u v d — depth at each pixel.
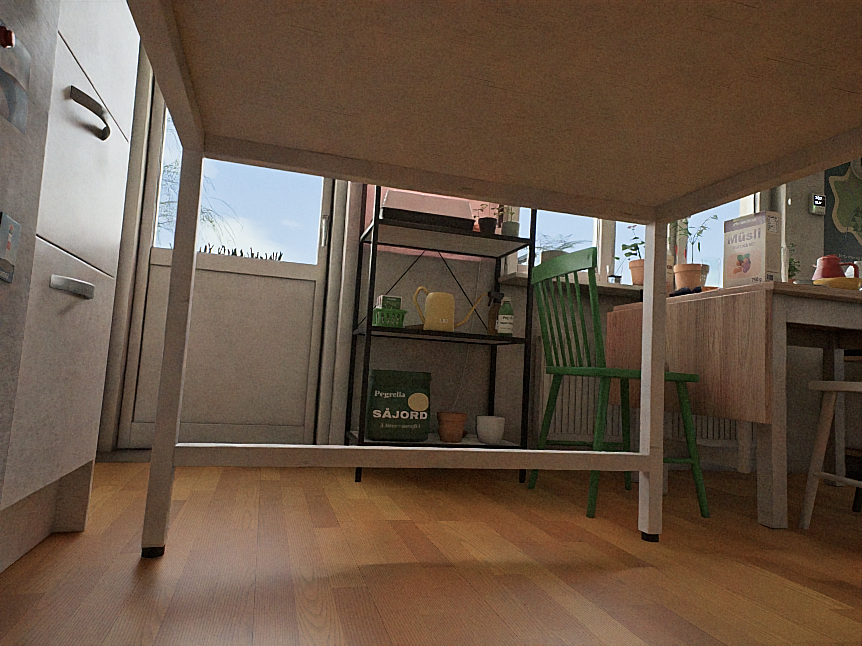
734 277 1.881
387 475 2.147
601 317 2.734
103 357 1.300
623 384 2.140
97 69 1.111
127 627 0.852
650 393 1.501
